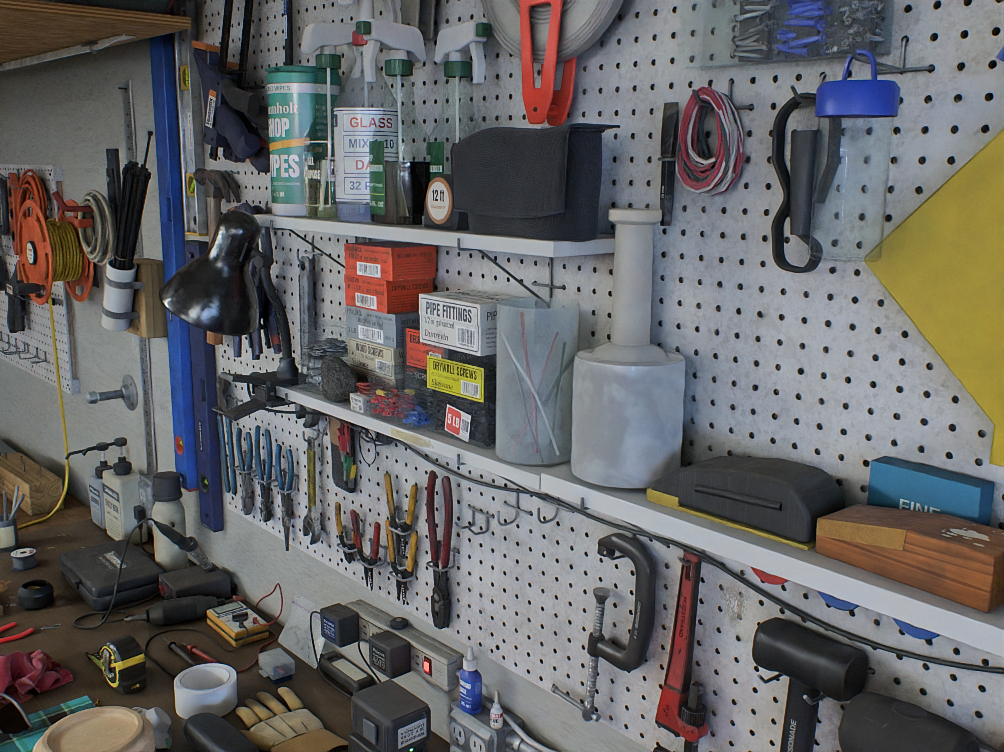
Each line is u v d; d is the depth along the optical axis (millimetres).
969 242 799
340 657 1767
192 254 1987
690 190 980
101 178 2364
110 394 2361
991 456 813
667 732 1167
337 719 1616
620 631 1204
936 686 904
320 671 1741
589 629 1245
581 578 1244
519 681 1405
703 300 1045
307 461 1693
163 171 2029
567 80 1122
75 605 2021
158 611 1918
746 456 1030
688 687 1102
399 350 1345
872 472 889
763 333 994
